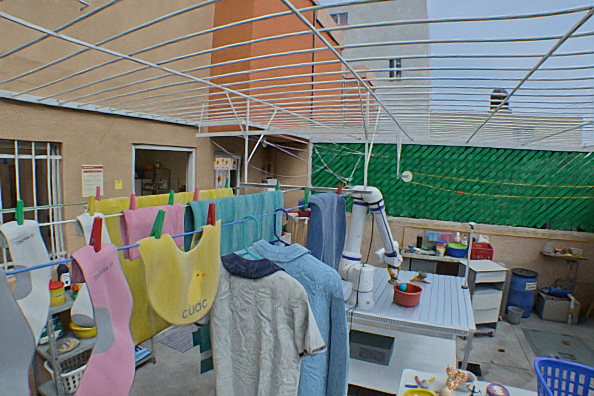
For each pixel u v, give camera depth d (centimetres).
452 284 272.5
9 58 183.1
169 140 335.1
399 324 207.2
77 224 71.1
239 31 361.8
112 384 43.7
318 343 78.0
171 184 674.1
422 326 200.2
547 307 359.7
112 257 46.1
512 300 379.5
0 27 177.8
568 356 281.4
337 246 159.2
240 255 87.6
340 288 94.0
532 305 371.4
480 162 421.3
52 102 209.1
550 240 382.0
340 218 156.0
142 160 712.6
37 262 61.1
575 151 362.8
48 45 203.8
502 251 412.7
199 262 66.4
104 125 258.8
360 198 239.9
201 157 386.1
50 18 202.6
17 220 56.8
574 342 306.0
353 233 243.0
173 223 99.7
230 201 128.7
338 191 153.6
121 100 272.4
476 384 153.3
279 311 81.1
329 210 142.7
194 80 171.7
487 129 294.4
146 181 679.4
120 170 279.9
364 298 225.1
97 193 106.5
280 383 81.9
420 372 169.5
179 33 327.8
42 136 208.1
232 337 90.6
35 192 207.5
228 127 377.5
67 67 219.4
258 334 84.9
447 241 440.9
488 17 80.5
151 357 284.2
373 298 230.6
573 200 368.4
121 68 267.1
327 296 96.3
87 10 227.0
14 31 184.2
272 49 400.5
